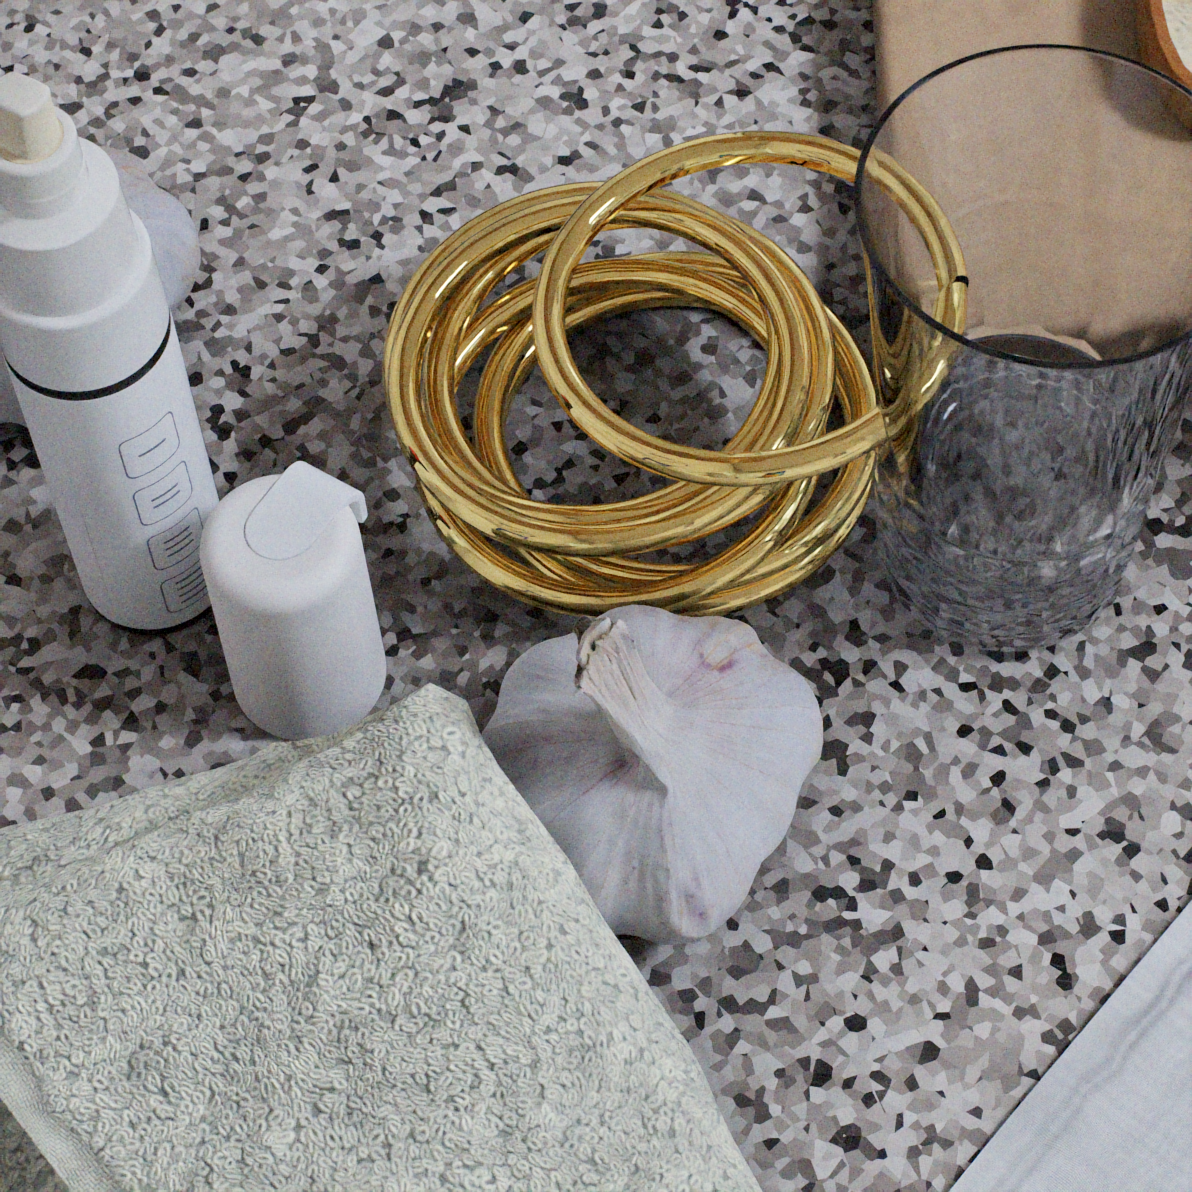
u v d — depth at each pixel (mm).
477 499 510
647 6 611
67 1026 451
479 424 544
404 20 610
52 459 488
